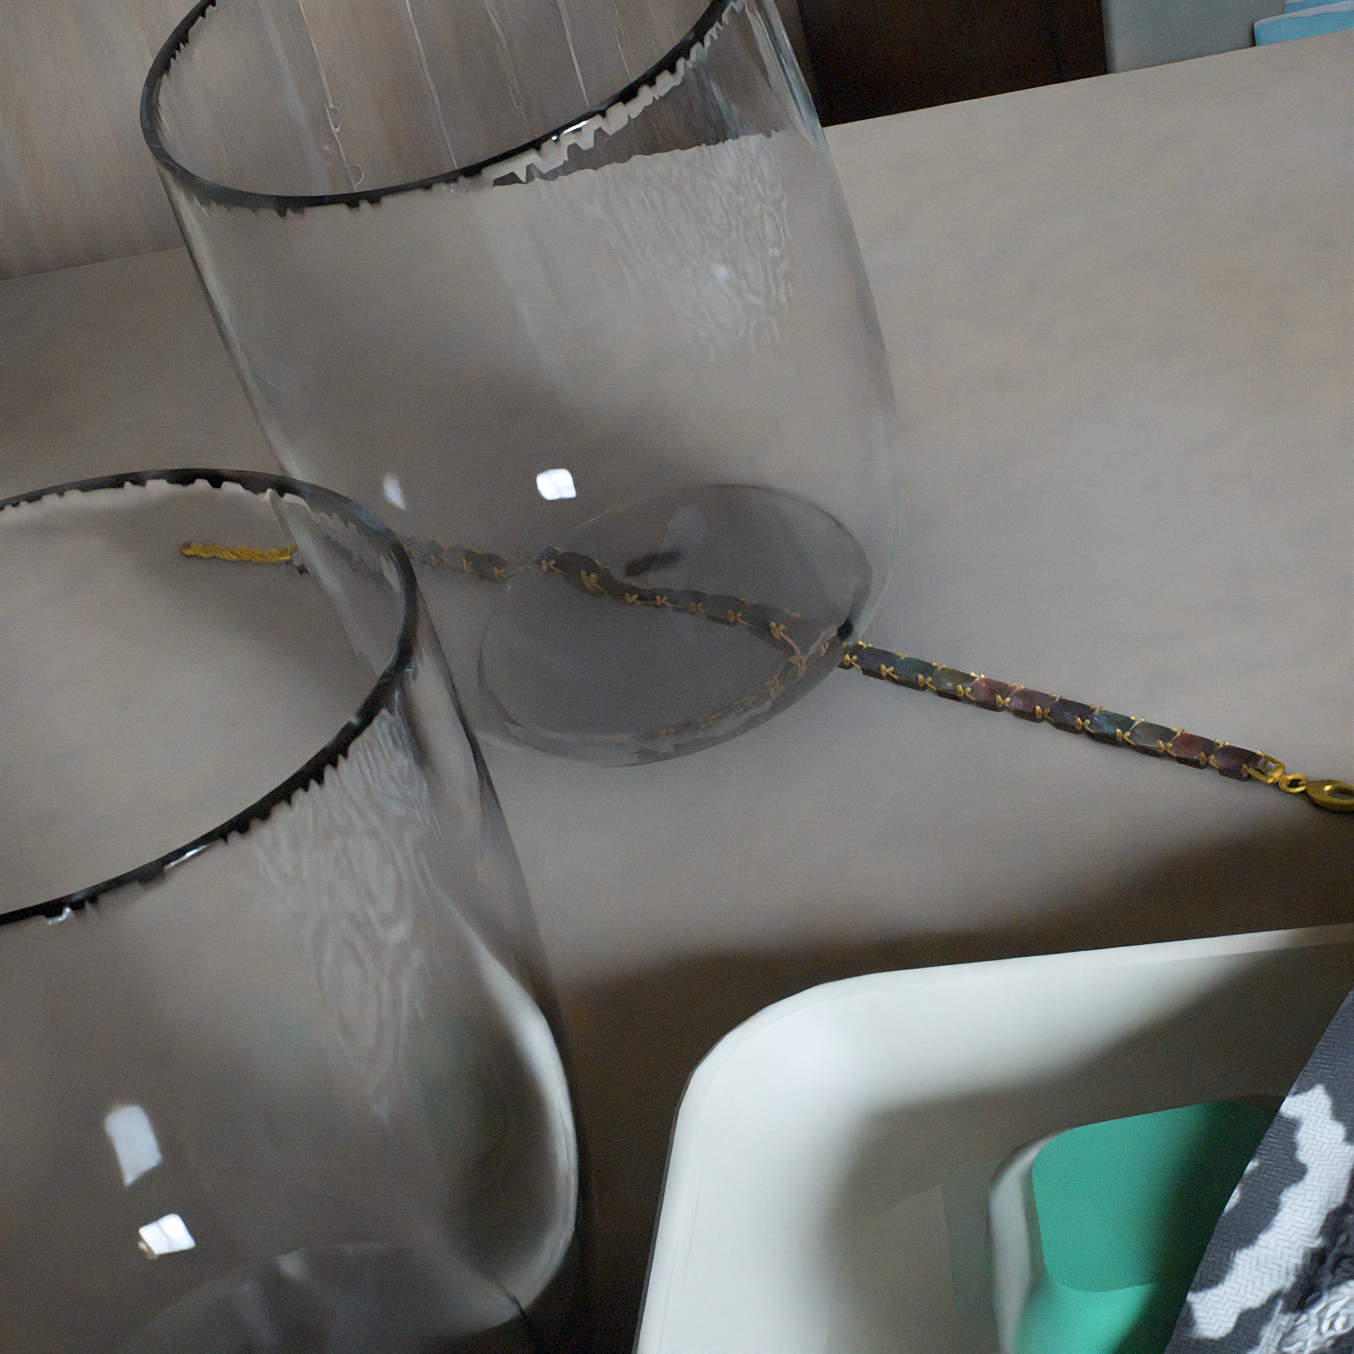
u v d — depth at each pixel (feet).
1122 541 1.796
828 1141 1.460
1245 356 1.905
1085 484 1.843
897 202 2.118
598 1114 1.547
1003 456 1.880
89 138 2.893
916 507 1.861
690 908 1.643
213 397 2.113
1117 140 2.118
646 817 1.704
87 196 2.865
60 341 2.210
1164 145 2.101
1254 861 1.583
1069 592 1.772
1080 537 1.807
